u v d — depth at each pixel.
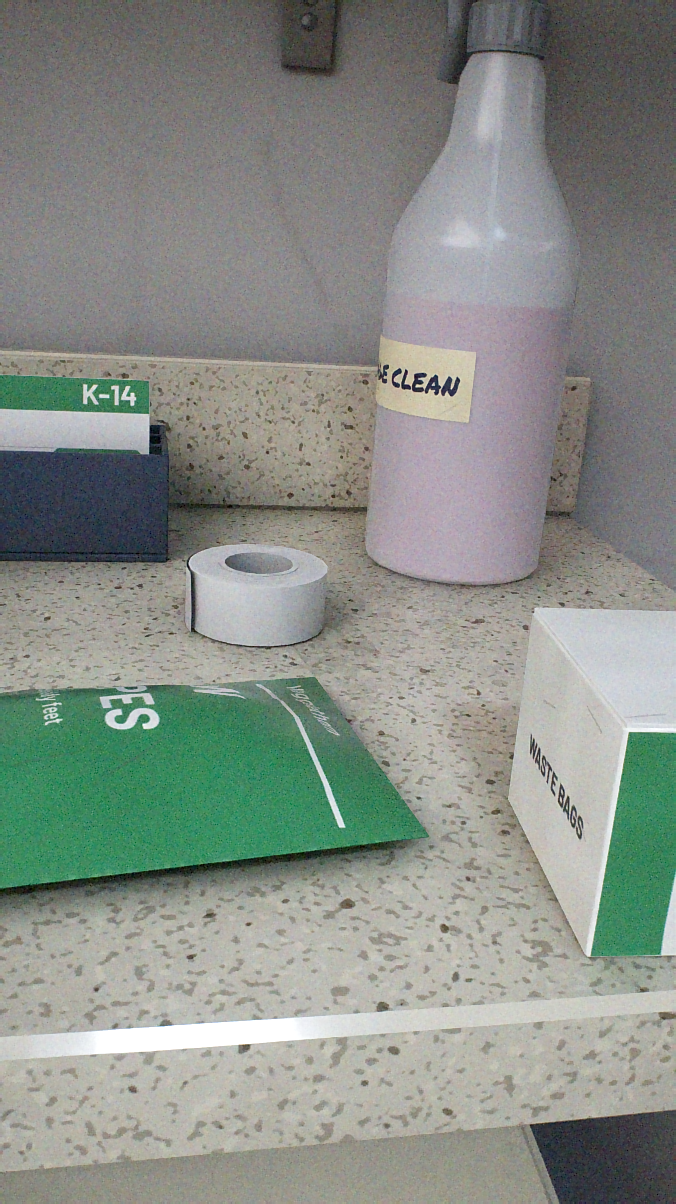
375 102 0.541
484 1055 0.224
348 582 0.476
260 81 0.528
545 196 0.439
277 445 0.571
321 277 0.567
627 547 0.656
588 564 0.528
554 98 0.555
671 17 0.551
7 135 0.517
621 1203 0.502
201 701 0.291
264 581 0.394
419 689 0.372
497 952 0.239
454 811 0.296
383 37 0.531
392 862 0.270
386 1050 0.219
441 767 0.320
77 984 0.220
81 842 0.247
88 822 0.251
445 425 0.457
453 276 0.437
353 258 0.566
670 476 0.644
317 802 0.272
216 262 0.555
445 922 0.248
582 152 0.567
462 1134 0.363
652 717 0.222
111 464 0.464
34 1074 0.205
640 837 0.229
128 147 0.528
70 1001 0.215
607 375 0.614
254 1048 0.212
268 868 0.264
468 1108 0.229
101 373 0.541
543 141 0.446
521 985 0.229
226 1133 0.219
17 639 0.389
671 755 0.222
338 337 0.580
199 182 0.540
